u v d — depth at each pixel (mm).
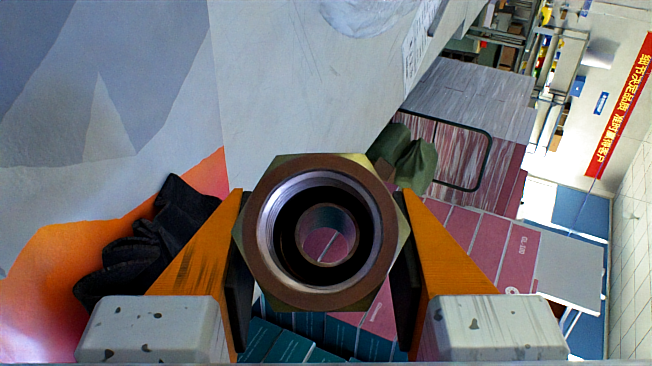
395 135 3100
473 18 1890
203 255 88
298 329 1241
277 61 585
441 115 3552
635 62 10583
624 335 8434
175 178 463
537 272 3160
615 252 10691
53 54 313
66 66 324
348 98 854
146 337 69
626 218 9833
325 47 701
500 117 3548
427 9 1180
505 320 72
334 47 730
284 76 613
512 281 1237
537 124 12331
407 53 1122
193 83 451
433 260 88
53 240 357
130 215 426
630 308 8575
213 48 465
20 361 361
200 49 446
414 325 93
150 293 81
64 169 347
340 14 714
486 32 6893
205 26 443
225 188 560
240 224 85
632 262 9296
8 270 329
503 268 1270
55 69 317
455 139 3501
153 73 400
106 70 356
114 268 406
